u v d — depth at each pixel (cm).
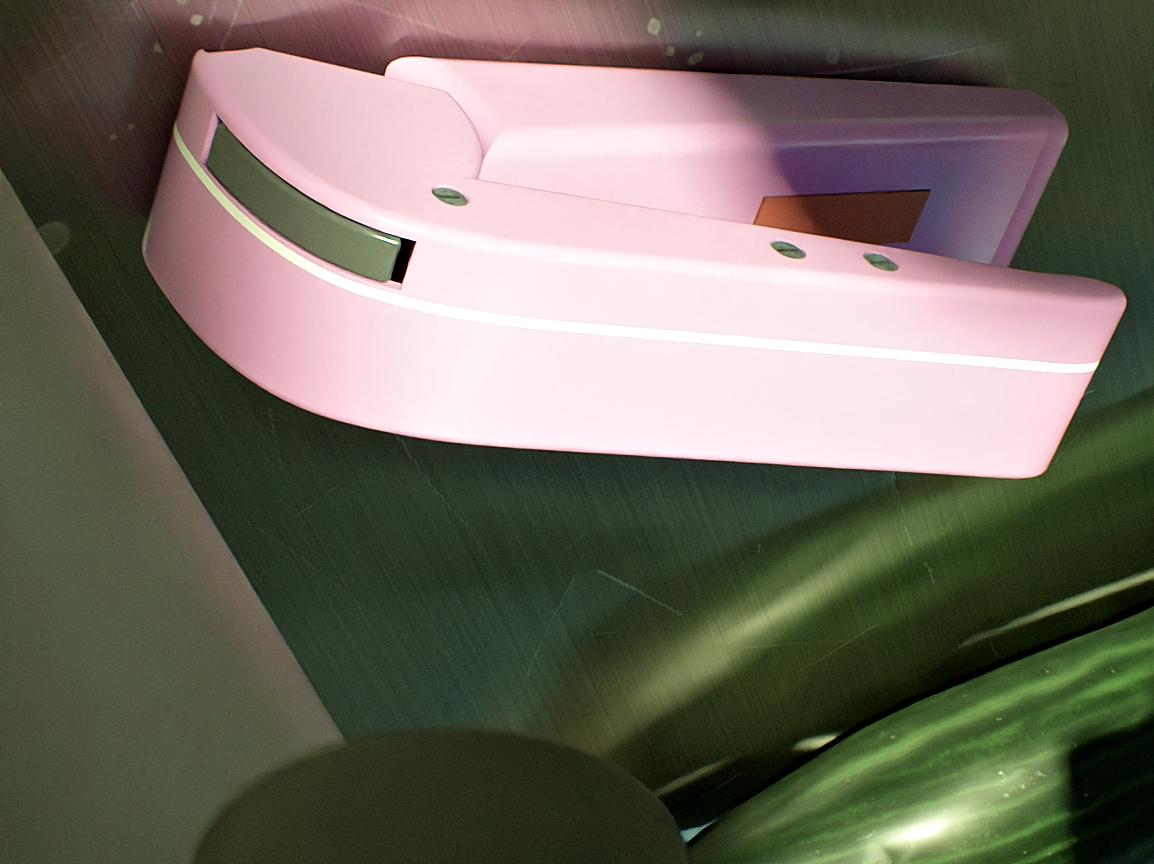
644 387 32.8
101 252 34.1
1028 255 42.1
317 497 38.3
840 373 33.7
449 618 41.0
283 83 32.5
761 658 45.0
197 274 32.4
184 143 32.5
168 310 35.1
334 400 31.9
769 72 37.4
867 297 33.1
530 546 40.9
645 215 32.6
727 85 36.3
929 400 34.5
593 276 31.6
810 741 47.0
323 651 40.2
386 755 5.0
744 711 45.6
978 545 45.8
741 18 36.6
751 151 35.6
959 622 46.9
